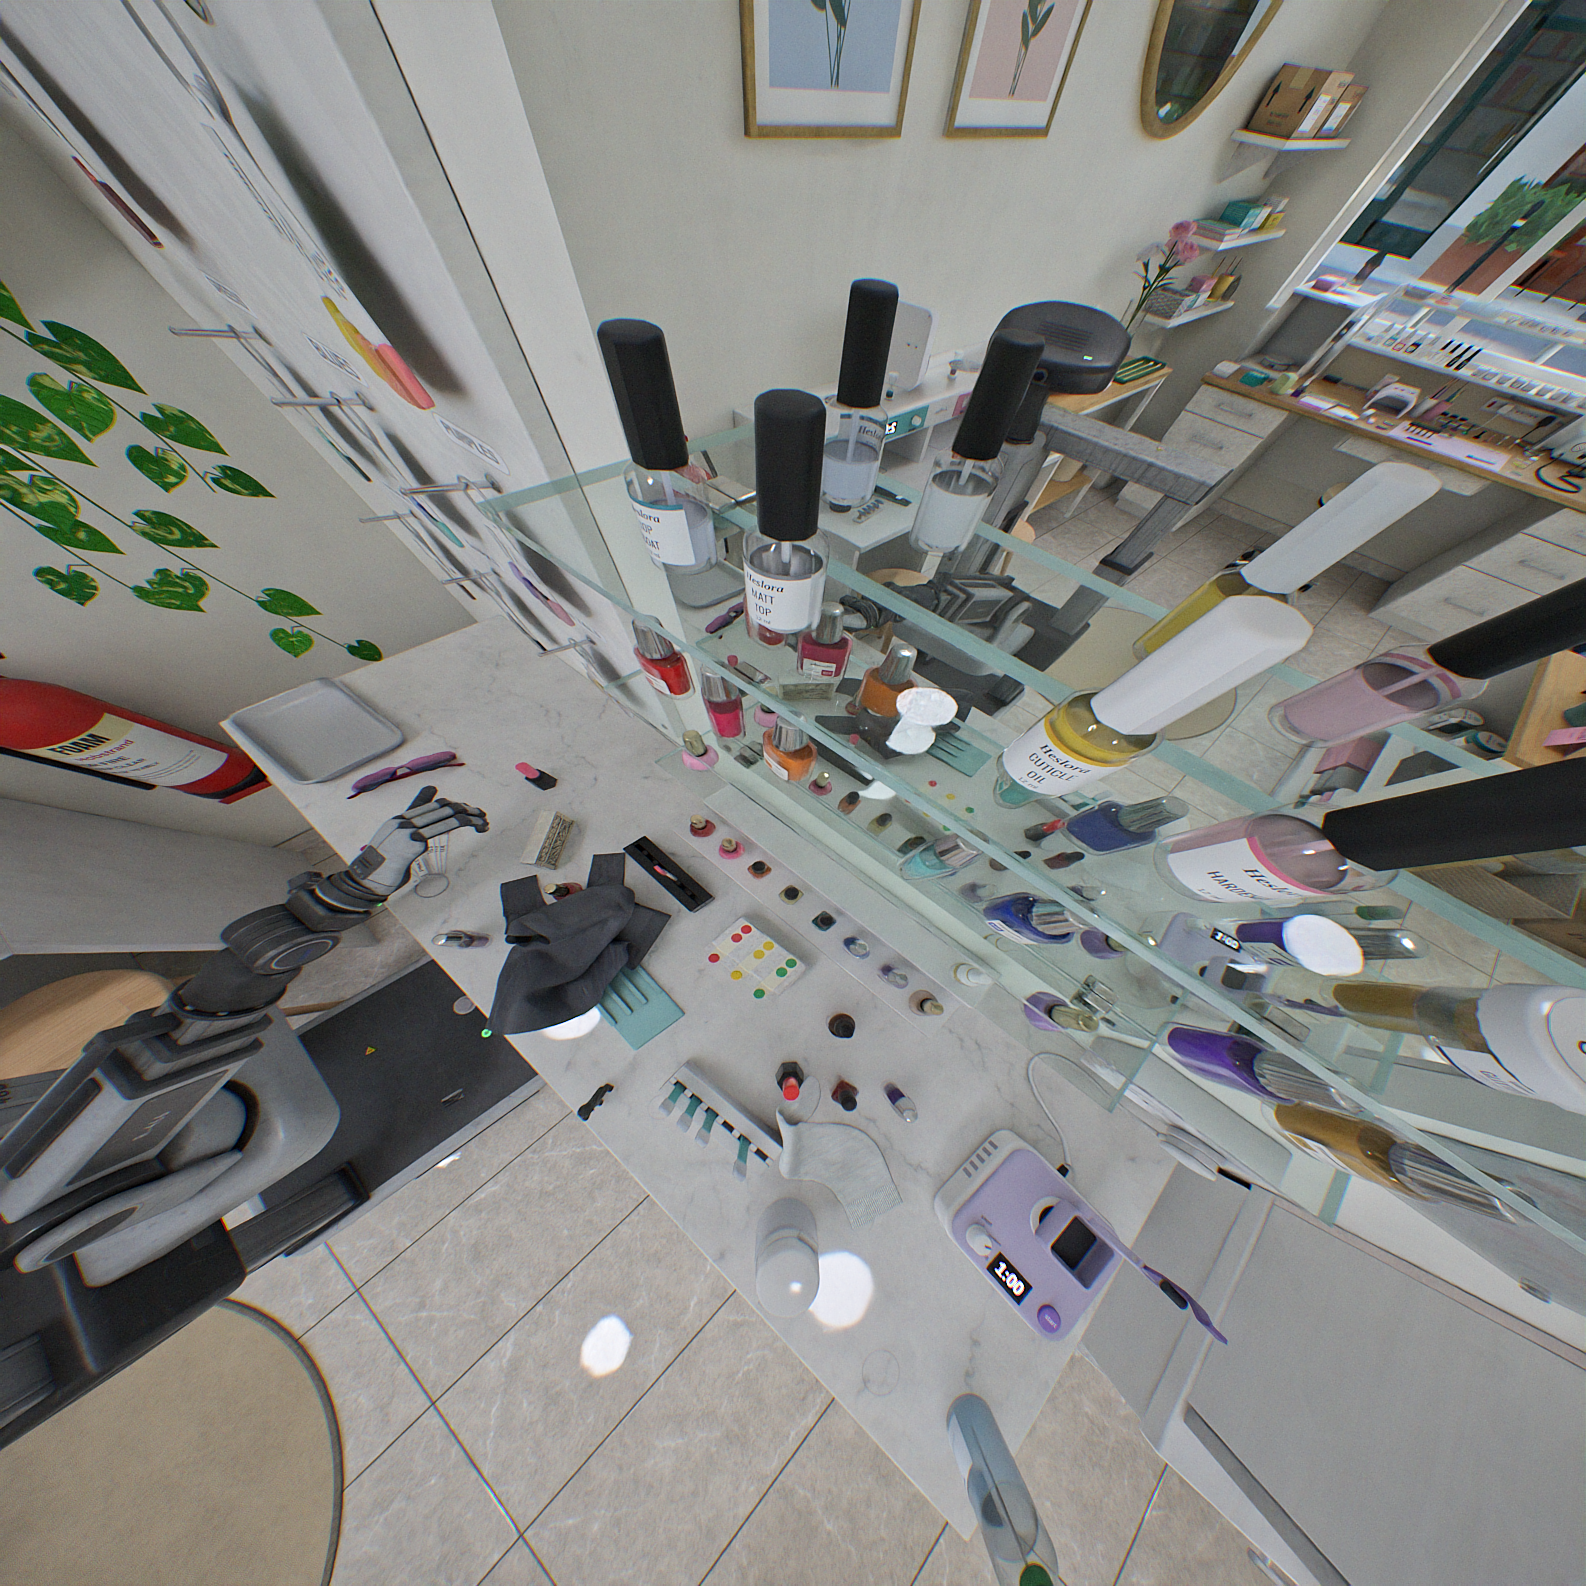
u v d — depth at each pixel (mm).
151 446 700
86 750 808
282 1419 909
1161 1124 571
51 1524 831
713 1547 879
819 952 639
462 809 560
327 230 230
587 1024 573
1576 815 68
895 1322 467
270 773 702
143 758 872
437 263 197
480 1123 972
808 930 625
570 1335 998
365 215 203
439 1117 969
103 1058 443
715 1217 495
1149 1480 964
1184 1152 430
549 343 217
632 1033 566
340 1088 980
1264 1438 416
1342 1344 430
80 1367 526
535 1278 1036
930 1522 915
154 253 515
